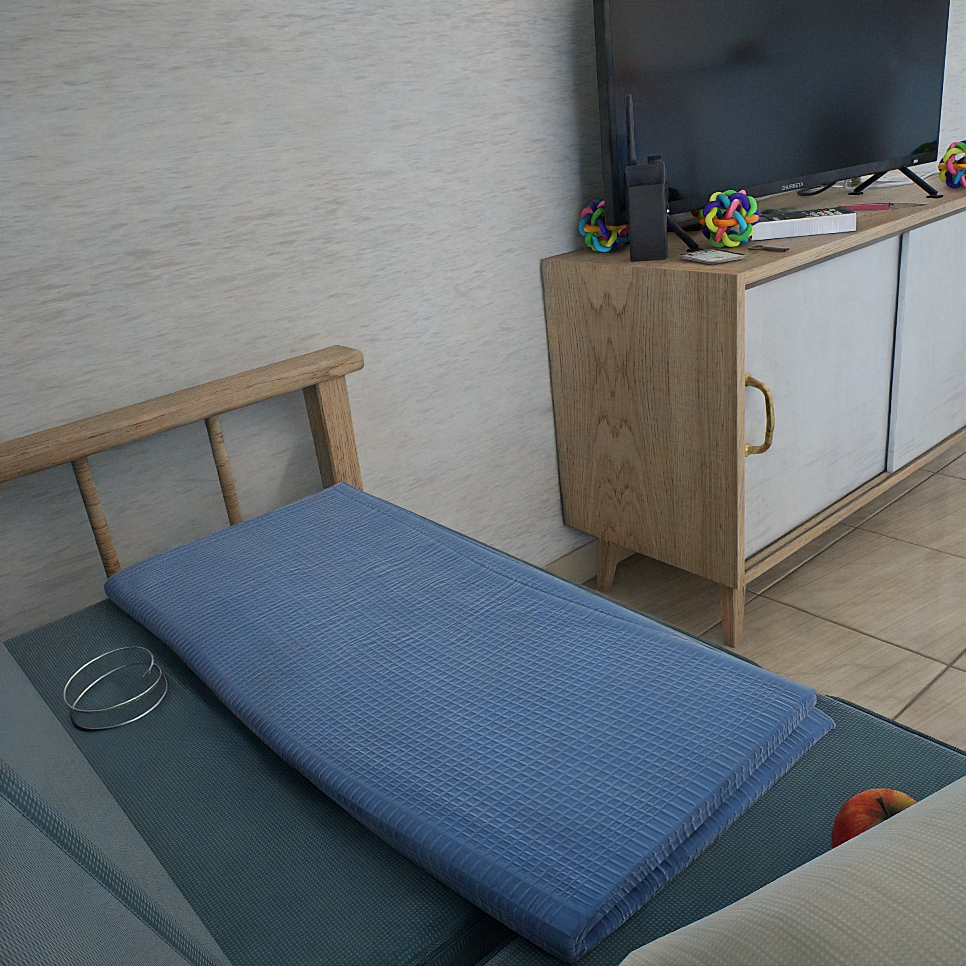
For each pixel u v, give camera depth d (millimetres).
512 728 664
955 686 1333
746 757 616
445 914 566
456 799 596
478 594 855
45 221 992
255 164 1130
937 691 1327
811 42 1449
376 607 854
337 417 1194
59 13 955
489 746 645
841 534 1791
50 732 605
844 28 1472
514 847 554
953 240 1594
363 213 1244
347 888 591
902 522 1808
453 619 819
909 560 1672
